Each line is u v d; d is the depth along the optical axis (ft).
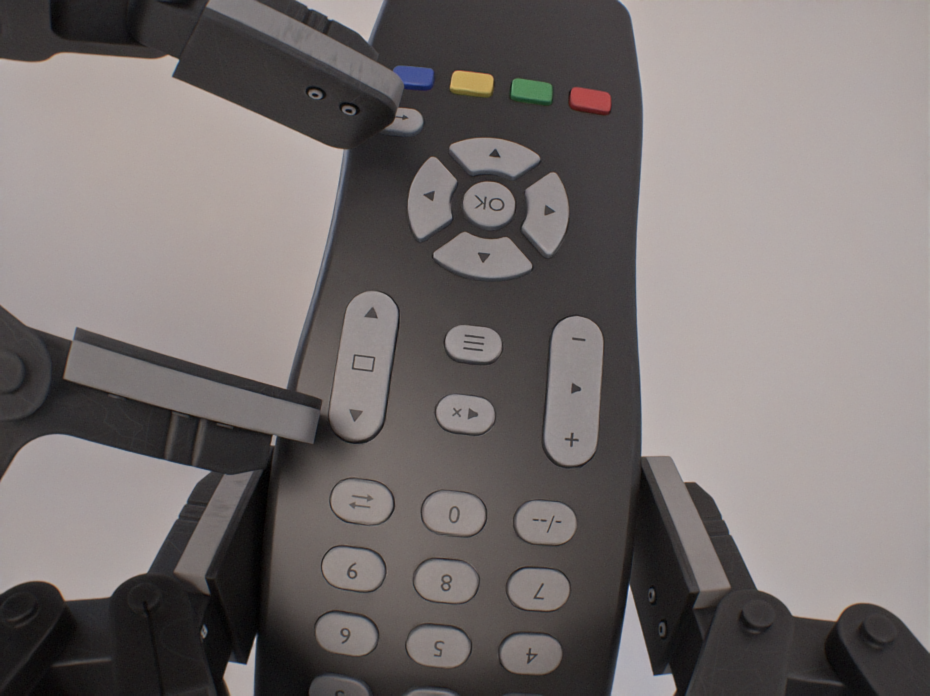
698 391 0.838
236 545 0.276
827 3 0.944
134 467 0.857
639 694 0.766
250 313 0.888
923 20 0.931
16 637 0.189
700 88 0.918
